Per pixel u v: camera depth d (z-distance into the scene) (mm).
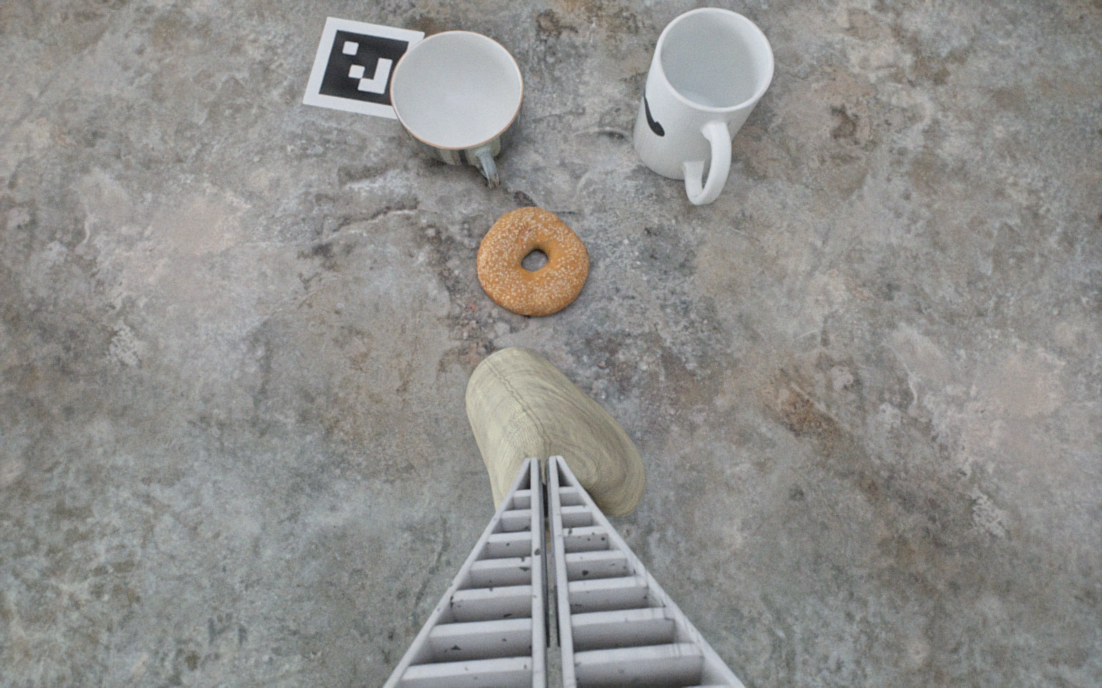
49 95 428
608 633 106
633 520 375
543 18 455
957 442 392
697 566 370
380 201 418
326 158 424
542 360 344
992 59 458
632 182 427
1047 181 436
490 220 417
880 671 360
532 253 412
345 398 387
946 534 379
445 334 398
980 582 373
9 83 430
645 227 419
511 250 387
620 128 436
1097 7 472
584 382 394
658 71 340
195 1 449
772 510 379
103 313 394
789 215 424
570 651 98
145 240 406
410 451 381
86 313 394
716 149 341
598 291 408
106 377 385
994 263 421
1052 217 430
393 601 361
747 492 381
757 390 396
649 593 113
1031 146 442
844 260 418
